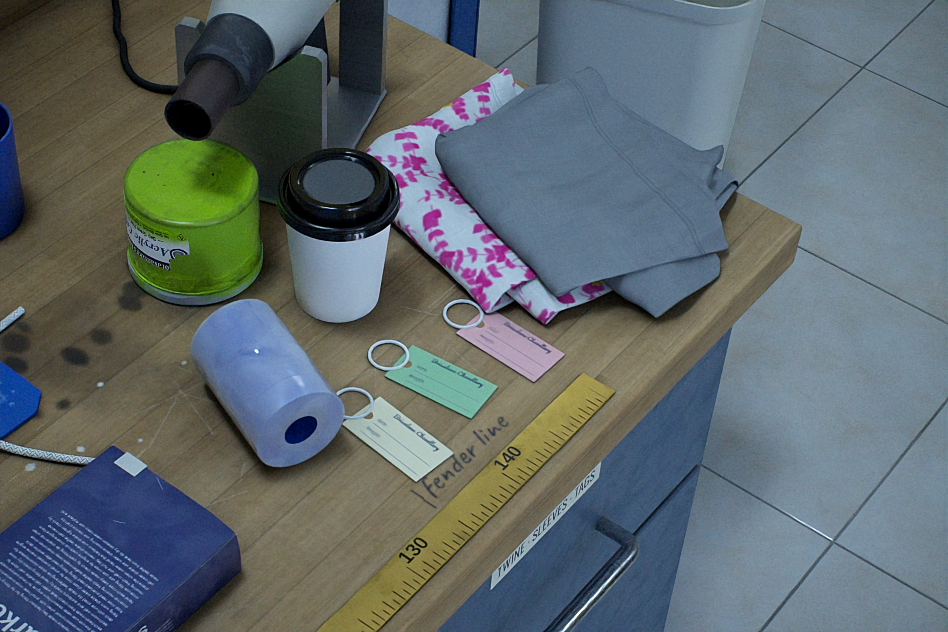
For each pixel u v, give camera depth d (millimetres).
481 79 1518
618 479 1377
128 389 1253
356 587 1148
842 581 2285
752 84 2987
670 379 1324
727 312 1360
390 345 1297
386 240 1279
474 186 1355
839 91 2989
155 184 1285
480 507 1197
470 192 1356
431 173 1392
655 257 1336
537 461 1227
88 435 1222
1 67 1490
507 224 1335
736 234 1403
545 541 1306
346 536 1176
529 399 1269
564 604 1416
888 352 2573
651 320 1331
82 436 1221
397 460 1221
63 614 1072
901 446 2450
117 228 1365
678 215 1367
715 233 1373
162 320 1301
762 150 2870
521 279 1319
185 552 1109
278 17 1290
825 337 2586
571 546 1361
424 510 1195
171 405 1245
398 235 1378
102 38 1525
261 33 1280
